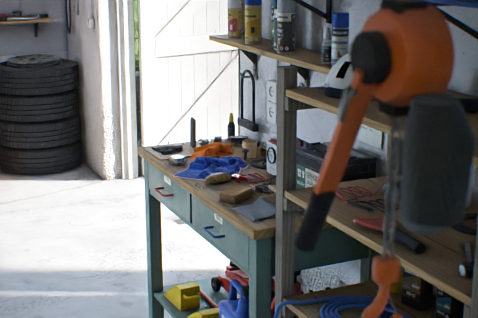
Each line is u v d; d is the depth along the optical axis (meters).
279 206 2.579
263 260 2.689
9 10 6.511
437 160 0.902
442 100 0.926
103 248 4.839
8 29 6.542
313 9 3.014
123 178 6.170
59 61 6.332
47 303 4.123
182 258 4.692
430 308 2.548
